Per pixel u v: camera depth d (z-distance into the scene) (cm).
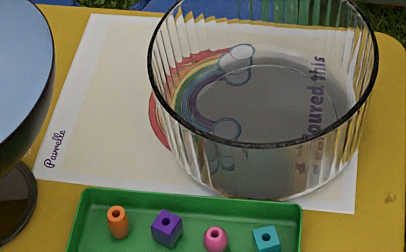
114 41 79.3
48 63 59.9
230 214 64.1
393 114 70.4
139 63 77.0
